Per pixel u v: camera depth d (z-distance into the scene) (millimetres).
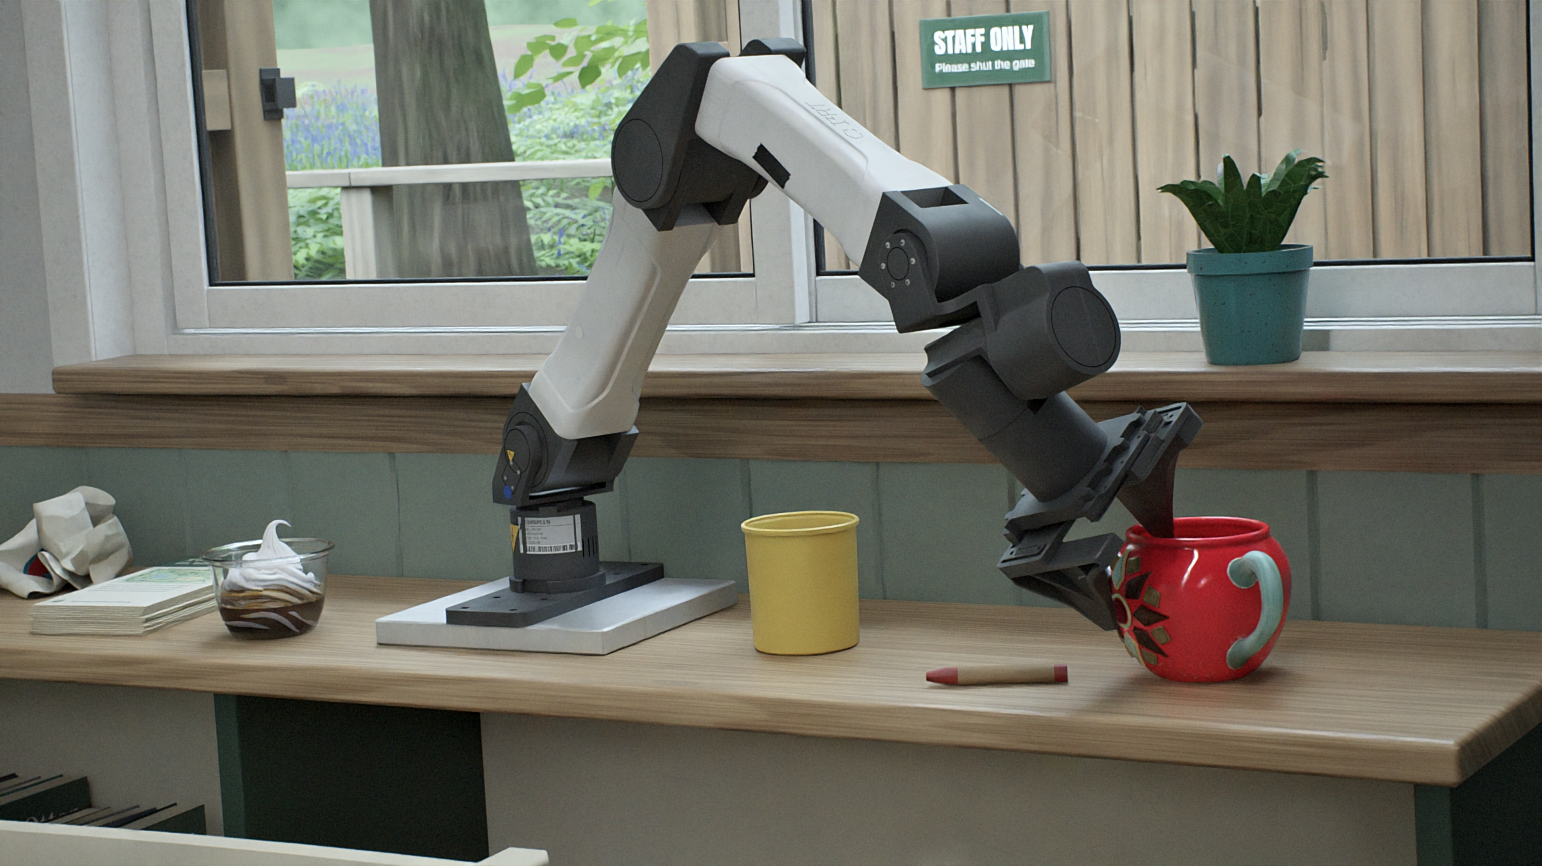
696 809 2252
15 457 2591
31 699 2597
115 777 2557
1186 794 2042
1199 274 1964
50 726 2589
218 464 2474
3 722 2617
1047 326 1658
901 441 2136
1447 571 1943
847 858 2189
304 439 2421
